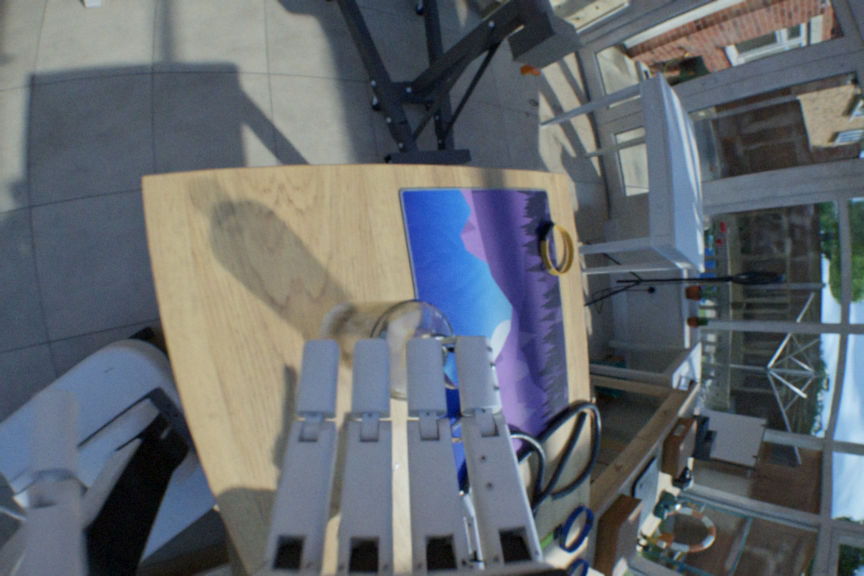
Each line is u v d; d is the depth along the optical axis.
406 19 1.562
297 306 0.416
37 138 0.759
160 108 0.993
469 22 1.811
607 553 0.871
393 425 0.488
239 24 1.122
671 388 1.605
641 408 2.446
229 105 1.129
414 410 0.115
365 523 0.083
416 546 0.079
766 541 3.022
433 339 0.130
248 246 0.383
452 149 1.521
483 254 0.584
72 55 0.790
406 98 1.395
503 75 1.955
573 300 0.743
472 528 0.378
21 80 0.695
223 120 1.121
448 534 0.081
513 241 0.627
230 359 0.371
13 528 0.652
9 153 0.706
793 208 4.282
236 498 0.365
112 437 0.565
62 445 0.072
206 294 0.357
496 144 1.894
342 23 1.370
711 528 2.397
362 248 0.464
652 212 1.475
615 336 2.650
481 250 0.581
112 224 0.927
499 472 0.096
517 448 0.636
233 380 0.372
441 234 0.535
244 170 0.379
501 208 0.611
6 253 0.723
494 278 0.598
